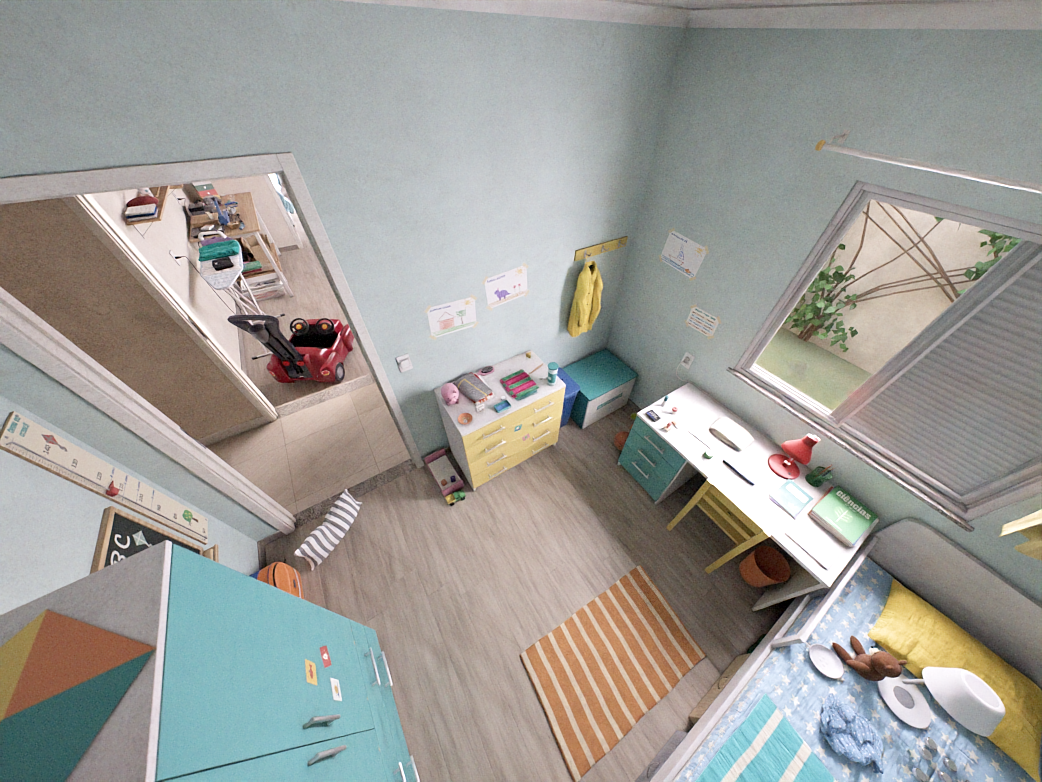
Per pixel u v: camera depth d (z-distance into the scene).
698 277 2.122
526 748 1.654
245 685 0.810
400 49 1.142
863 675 1.460
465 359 2.242
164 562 0.746
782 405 1.969
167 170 1.015
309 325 3.413
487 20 1.222
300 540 2.295
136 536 1.350
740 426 2.141
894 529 1.718
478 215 1.666
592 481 2.669
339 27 1.036
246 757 0.724
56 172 0.916
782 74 1.433
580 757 1.634
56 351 1.145
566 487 2.627
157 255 2.681
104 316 1.968
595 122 1.706
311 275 4.772
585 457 2.822
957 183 1.169
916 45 1.130
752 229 1.760
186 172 1.039
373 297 1.627
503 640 1.948
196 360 2.368
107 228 1.775
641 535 2.388
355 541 2.301
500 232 1.794
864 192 1.390
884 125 1.254
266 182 4.638
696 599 2.122
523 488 2.610
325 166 1.223
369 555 2.242
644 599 2.109
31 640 0.643
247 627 0.907
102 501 1.300
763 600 2.044
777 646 1.618
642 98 1.770
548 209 1.873
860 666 1.444
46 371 1.140
